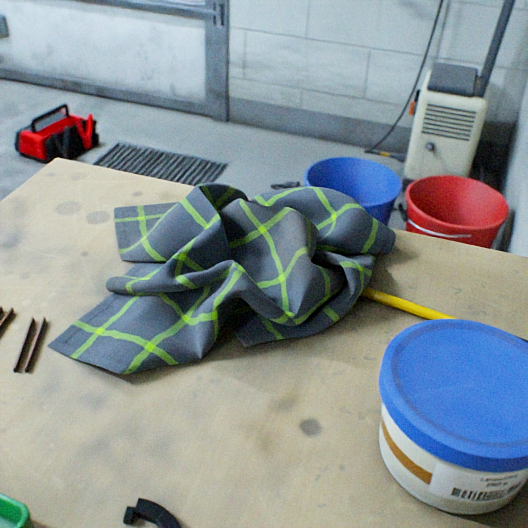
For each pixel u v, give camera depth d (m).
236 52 2.618
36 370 0.408
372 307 0.470
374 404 0.397
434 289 0.490
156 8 2.636
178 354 0.413
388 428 0.343
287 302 0.451
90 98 2.956
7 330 0.436
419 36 2.358
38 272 0.487
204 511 0.335
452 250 0.531
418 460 0.325
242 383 0.406
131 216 0.550
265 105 2.707
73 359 0.417
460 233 1.761
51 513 0.331
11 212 0.550
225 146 2.631
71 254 0.506
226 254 0.473
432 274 0.504
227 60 2.649
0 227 0.532
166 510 0.329
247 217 0.488
